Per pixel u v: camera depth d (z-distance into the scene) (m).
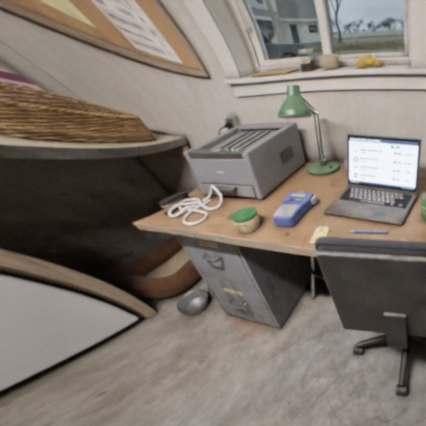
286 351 1.461
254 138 1.320
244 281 1.344
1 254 1.315
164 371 1.376
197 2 1.215
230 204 1.224
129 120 1.505
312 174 1.415
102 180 1.800
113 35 1.419
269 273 1.413
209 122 1.573
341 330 1.558
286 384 1.315
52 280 1.393
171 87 1.496
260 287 1.355
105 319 1.496
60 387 1.418
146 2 1.291
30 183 1.683
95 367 1.455
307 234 1.027
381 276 0.764
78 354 1.524
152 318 1.636
